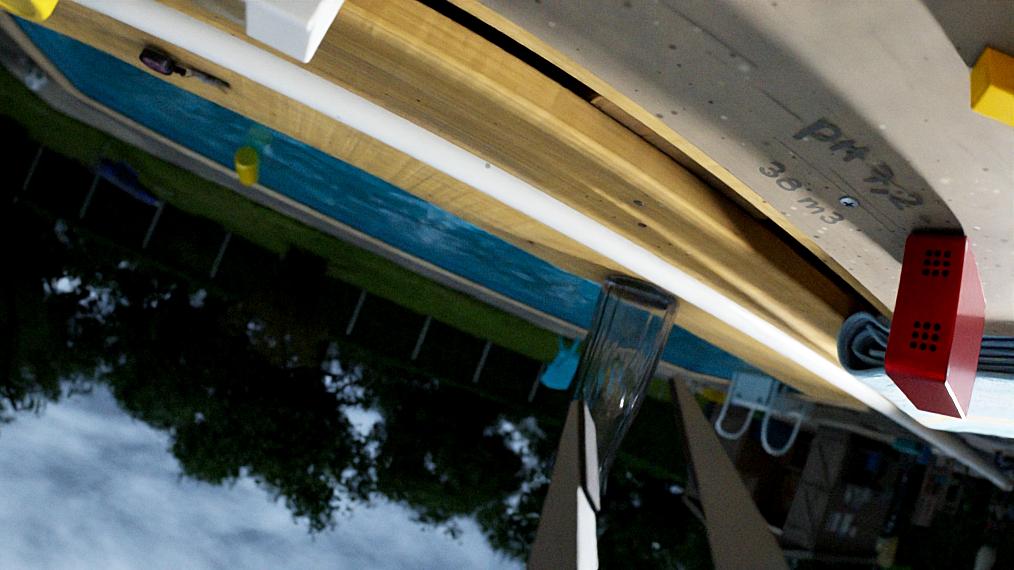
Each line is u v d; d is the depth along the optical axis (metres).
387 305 19.507
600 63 0.173
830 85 0.134
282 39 0.123
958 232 0.168
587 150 0.278
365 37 0.239
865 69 0.121
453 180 0.414
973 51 0.094
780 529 9.347
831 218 0.206
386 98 0.303
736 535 0.100
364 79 0.286
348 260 9.507
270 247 15.586
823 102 0.143
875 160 0.156
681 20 0.137
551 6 0.153
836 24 0.112
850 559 7.345
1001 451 2.535
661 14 0.138
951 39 0.095
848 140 0.154
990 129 0.113
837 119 0.147
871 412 4.975
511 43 0.450
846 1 0.103
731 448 9.217
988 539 6.545
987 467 0.854
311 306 11.523
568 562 0.111
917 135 0.133
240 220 10.630
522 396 21.909
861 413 5.277
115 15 0.260
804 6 0.112
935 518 7.604
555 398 21.118
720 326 0.554
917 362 0.163
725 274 0.385
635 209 0.333
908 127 0.133
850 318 0.369
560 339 8.685
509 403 21.743
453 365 20.598
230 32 0.274
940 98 0.115
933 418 0.391
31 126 8.823
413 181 0.456
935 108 0.119
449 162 0.352
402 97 0.294
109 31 0.322
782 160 0.184
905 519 8.146
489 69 0.245
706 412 10.352
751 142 0.182
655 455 15.115
